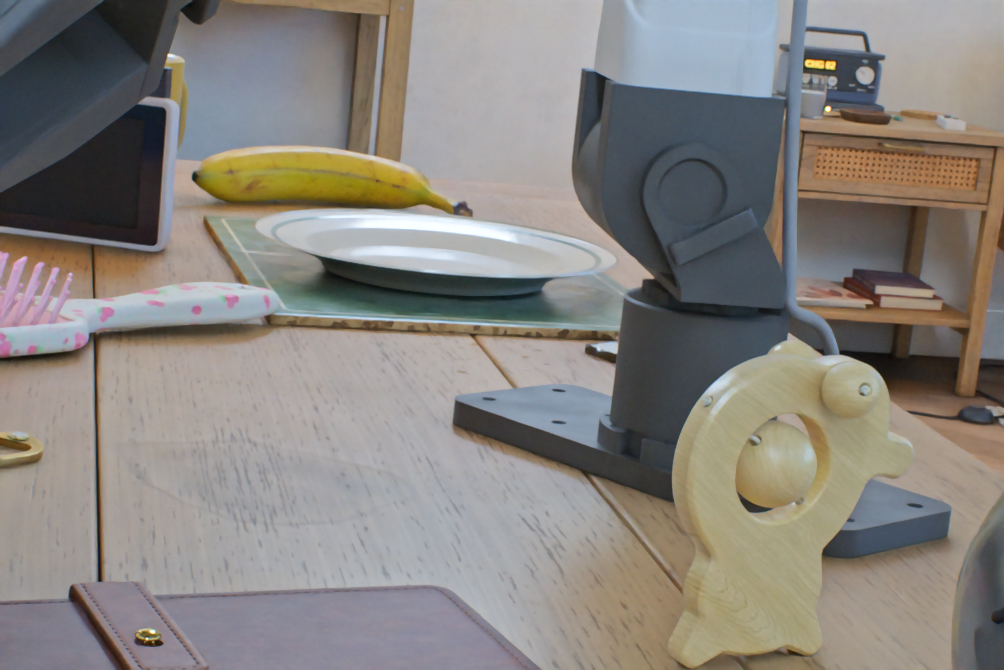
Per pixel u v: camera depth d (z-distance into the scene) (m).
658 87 0.743
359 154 1.414
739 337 0.769
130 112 1.154
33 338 0.882
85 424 0.795
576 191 0.810
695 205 0.748
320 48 4.653
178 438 0.789
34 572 0.624
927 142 4.495
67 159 1.167
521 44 4.735
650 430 0.780
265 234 1.120
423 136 4.737
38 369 0.873
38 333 0.884
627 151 0.747
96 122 0.380
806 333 4.994
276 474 0.754
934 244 5.023
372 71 4.621
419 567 0.666
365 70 4.617
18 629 0.527
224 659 0.520
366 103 4.633
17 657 0.508
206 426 0.810
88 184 1.168
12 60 0.320
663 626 0.633
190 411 0.831
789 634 0.611
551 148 4.798
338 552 0.672
